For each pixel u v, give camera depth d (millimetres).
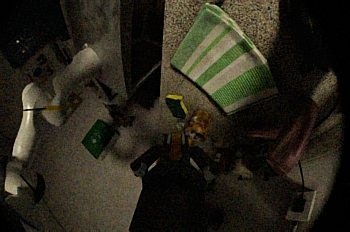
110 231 688
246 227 115
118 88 475
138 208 60
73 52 719
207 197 499
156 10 576
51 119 236
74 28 189
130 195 1022
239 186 318
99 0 86
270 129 134
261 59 82
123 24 162
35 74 872
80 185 980
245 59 110
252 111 188
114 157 1250
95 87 1354
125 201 974
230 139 346
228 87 182
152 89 1840
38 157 990
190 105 333
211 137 412
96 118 1519
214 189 495
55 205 644
